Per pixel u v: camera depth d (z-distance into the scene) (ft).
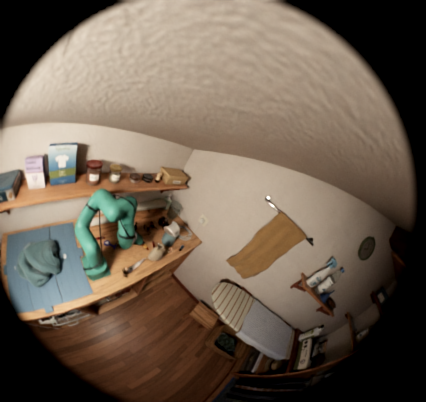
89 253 1.078
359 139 0.228
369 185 0.483
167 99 0.677
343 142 0.378
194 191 3.643
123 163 2.185
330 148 0.561
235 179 2.908
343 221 1.480
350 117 0.177
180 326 3.101
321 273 1.556
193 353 2.189
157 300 3.663
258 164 2.545
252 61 0.226
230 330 3.217
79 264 1.296
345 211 1.443
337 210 1.578
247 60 0.228
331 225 1.680
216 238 3.407
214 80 0.413
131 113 0.951
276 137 0.926
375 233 0.771
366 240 0.939
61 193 1.010
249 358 2.028
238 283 3.140
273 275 2.536
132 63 0.257
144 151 2.387
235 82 0.394
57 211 1.364
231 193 3.012
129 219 1.603
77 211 1.829
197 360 1.928
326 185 1.707
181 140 2.343
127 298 2.944
